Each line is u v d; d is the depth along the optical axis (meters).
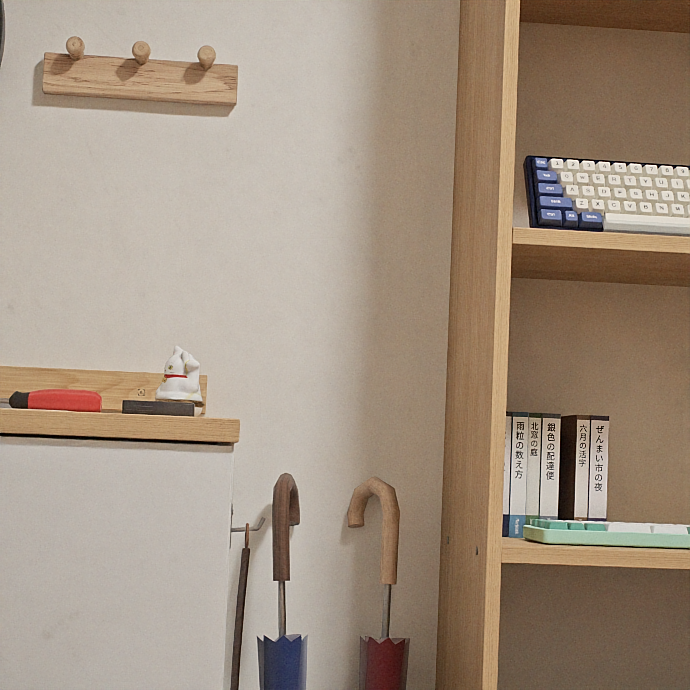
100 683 1.451
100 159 1.837
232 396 1.833
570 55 1.897
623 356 1.876
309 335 1.847
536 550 1.555
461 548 1.696
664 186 1.730
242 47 1.865
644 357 1.879
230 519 1.495
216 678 1.463
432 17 1.891
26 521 1.455
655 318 1.884
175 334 1.831
